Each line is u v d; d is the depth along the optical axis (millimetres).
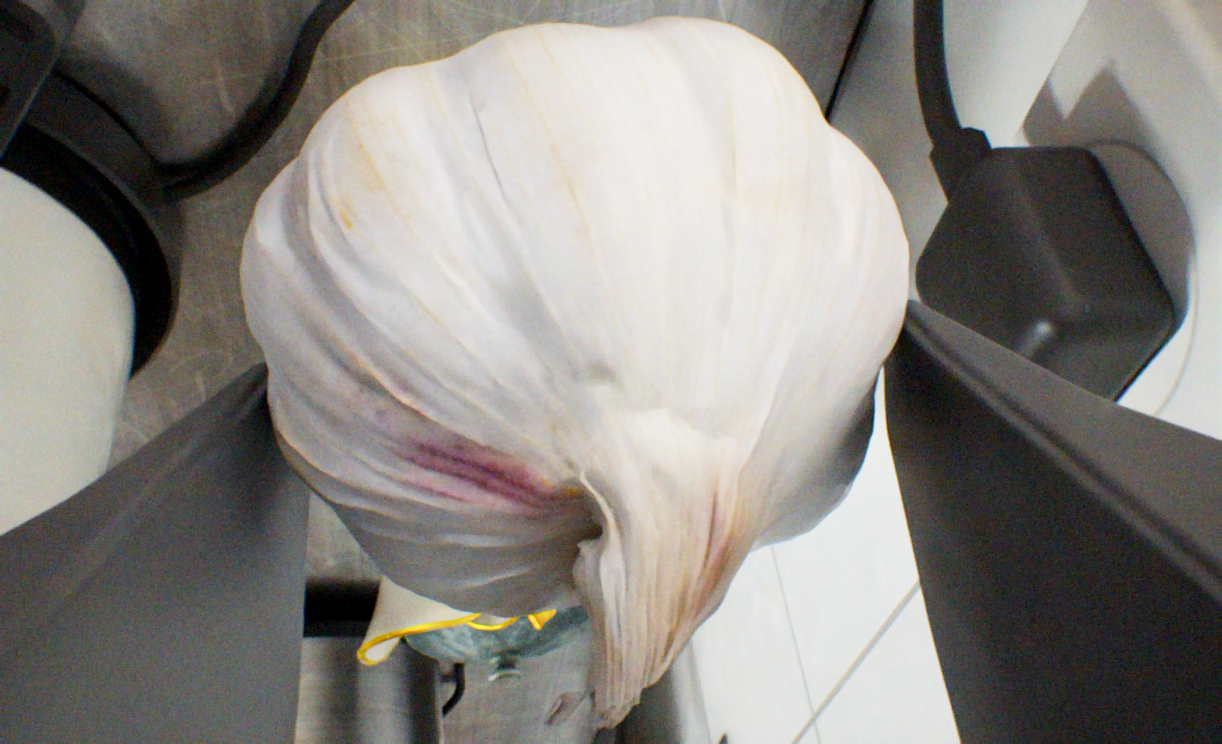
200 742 77
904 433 98
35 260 324
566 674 786
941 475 88
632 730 773
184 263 415
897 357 98
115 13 329
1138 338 180
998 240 188
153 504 74
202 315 439
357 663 640
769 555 484
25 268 320
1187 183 180
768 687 492
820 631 430
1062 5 266
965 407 81
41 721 60
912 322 95
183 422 88
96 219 353
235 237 408
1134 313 178
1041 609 72
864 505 387
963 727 90
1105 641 64
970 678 87
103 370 346
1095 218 187
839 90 394
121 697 68
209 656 80
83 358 335
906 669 360
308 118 369
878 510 376
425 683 667
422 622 332
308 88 360
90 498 75
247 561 88
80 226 345
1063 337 178
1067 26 265
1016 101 287
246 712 85
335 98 364
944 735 337
